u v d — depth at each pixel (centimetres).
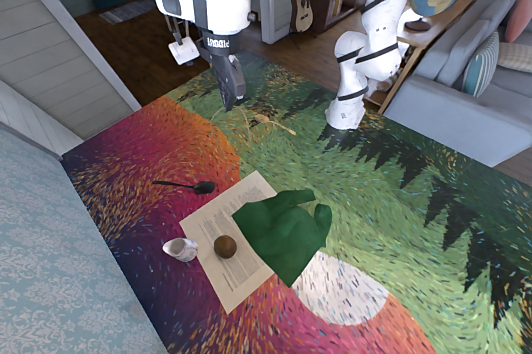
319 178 83.7
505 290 60.3
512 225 70.0
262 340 56.9
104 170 91.4
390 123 97.8
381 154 88.5
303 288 63.1
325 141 93.9
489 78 141.7
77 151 98.4
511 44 178.6
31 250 46.1
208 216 77.3
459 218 72.2
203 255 69.8
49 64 150.2
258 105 109.5
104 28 360.7
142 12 388.6
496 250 66.1
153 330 58.7
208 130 101.5
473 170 82.1
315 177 84.0
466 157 85.5
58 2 134.9
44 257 47.5
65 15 140.5
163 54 302.2
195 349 56.6
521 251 65.6
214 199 81.0
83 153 97.5
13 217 49.1
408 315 58.3
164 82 264.1
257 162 89.5
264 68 127.8
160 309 62.1
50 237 53.9
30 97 153.2
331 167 86.2
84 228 69.9
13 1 123.5
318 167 86.6
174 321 60.3
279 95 113.1
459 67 138.9
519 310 57.6
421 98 149.6
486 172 81.3
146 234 74.8
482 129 135.3
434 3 134.3
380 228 71.7
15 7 125.3
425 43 143.9
